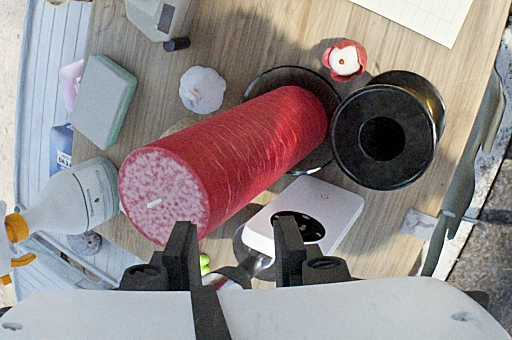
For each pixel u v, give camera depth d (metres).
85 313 0.086
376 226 0.510
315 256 0.155
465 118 0.459
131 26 0.604
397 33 0.477
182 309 0.090
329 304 0.090
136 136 0.623
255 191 0.372
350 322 0.080
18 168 1.155
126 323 0.081
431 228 0.482
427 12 0.455
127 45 0.610
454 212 0.546
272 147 0.395
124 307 0.091
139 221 0.333
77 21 1.003
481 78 0.448
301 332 0.077
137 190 0.329
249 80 0.548
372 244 0.514
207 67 0.568
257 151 0.374
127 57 0.613
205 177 0.312
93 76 0.606
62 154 0.970
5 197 1.953
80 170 0.596
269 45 0.533
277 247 0.159
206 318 0.081
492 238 1.156
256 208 0.566
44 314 0.083
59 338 0.071
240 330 0.078
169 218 0.321
